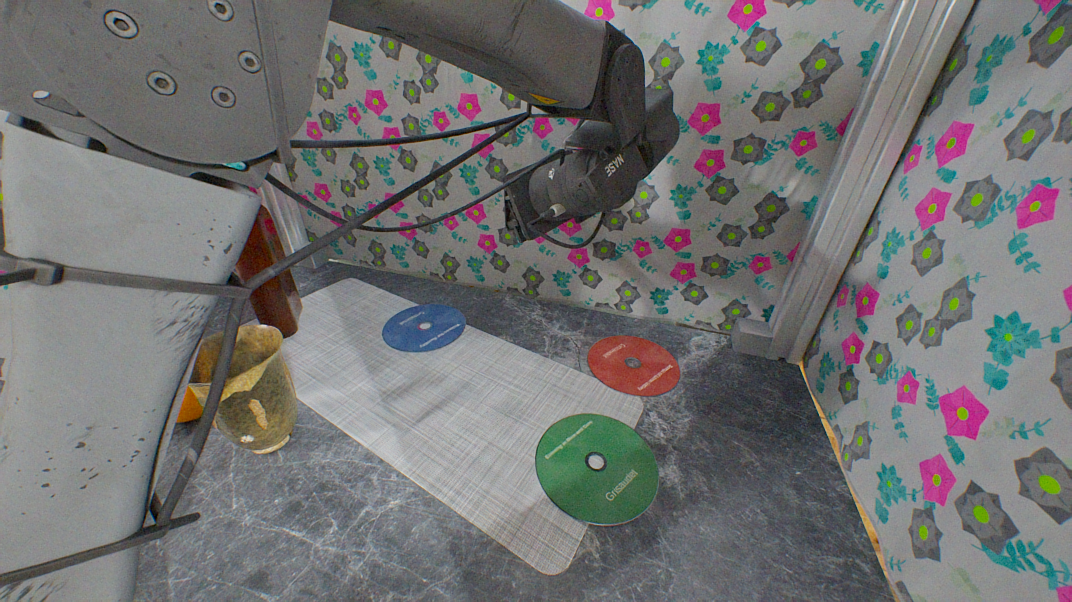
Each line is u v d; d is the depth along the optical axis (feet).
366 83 1.798
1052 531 0.648
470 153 0.798
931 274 1.015
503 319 1.908
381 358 1.634
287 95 0.414
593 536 1.031
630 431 1.318
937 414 0.909
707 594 0.921
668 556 0.991
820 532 1.049
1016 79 0.860
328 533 1.026
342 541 1.010
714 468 1.212
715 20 1.294
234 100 0.384
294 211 2.283
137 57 0.327
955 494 0.821
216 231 0.424
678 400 1.459
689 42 1.342
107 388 0.401
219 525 1.040
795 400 1.469
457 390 1.480
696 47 1.342
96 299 0.371
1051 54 0.791
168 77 0.345
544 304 2.034
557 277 1.992
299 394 1.449
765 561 0.985
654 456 1.235
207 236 0.420
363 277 2.260
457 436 1.297
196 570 0.947
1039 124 0.793
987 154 0.902
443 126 1.782
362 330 1.804
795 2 1.216
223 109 0.379
